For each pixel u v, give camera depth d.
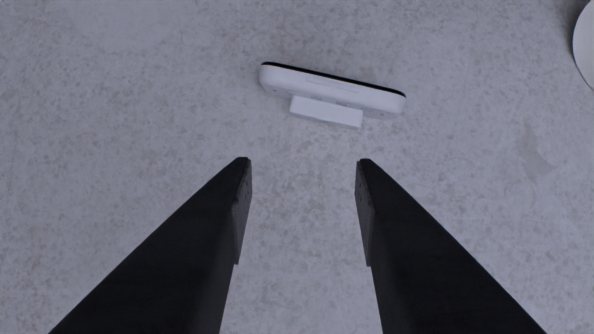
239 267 0.417
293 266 0.419
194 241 0.113
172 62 0.465
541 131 0.459
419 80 0.468
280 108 0.456
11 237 0.417
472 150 0.451
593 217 0.438
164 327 0.083
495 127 0.458
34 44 0.466
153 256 0.106
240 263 0.418
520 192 0.442
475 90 0.467
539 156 0.452
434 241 0.113
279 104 0.457
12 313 0.400
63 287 0.408
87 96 0.453
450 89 0.467
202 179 0.436
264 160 0.442
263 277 0.416
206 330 0.098
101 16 0.476
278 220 0.429
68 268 0.412
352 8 0.486
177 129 0.447
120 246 0.418
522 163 0.450
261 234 0.425
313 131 0.451
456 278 0.098
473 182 0.443
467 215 0.435
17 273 0.409
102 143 0.442
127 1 0.481
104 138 0.443
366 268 0.420
